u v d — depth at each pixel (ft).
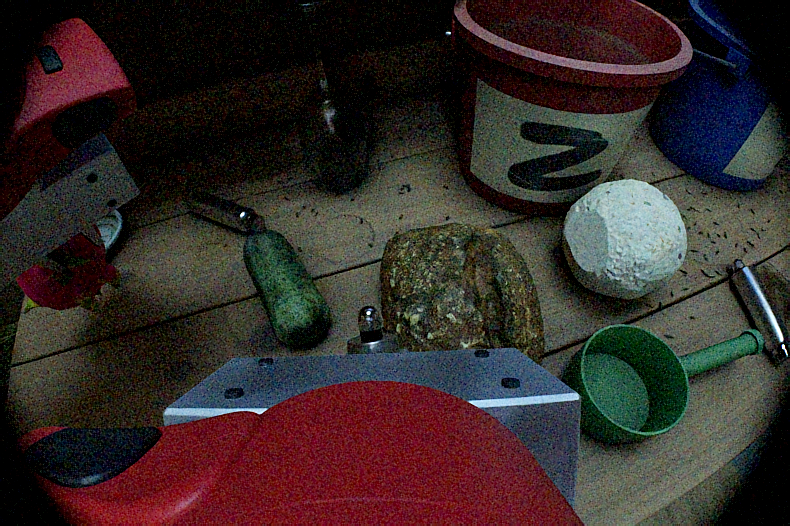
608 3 1.256
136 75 1.497
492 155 1.308
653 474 0.905
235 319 1.245
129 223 1.538
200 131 1.753
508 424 0.348
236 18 1.466
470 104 1.274
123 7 1.266
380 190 1.575
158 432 0.238
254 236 1.238
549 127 1.090
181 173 1.712
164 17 1.361
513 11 1.374
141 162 1.766
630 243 0.969
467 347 0.918
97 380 1.126
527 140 1.164
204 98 1.633
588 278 1.107
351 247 1.403
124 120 1.573
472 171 1.475
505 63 0.979
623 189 1.028
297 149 1.766
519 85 1.034
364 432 0.179
